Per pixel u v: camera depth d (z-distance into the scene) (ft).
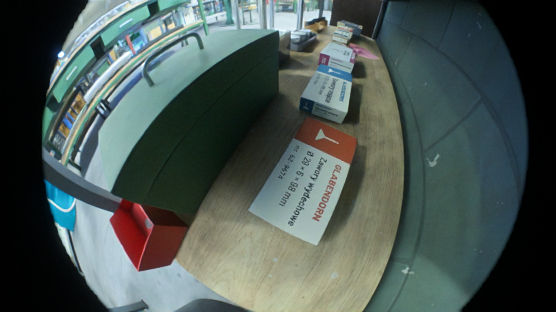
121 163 0.241
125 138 0.291
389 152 0.996
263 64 0.851
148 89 0.441
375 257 0.584
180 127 0.464
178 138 0.472
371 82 1.547
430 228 0.470
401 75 1.604
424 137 0.906
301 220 0.622
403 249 0.603
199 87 0.478
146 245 0.323
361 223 0.722
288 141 1.028
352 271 0.553
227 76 0.605
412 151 1.058
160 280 0.691
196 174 0.653
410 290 0.261
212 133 0.680
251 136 1.044
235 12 2.440
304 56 1.801
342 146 0.845
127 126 0.320
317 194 0.692
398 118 1.222
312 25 2.582
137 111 0.361
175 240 0.547
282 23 5.943
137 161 0.300
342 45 1.887
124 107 0.390
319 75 1.262
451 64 0.478
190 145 0.553
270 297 0.473
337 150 0.830
